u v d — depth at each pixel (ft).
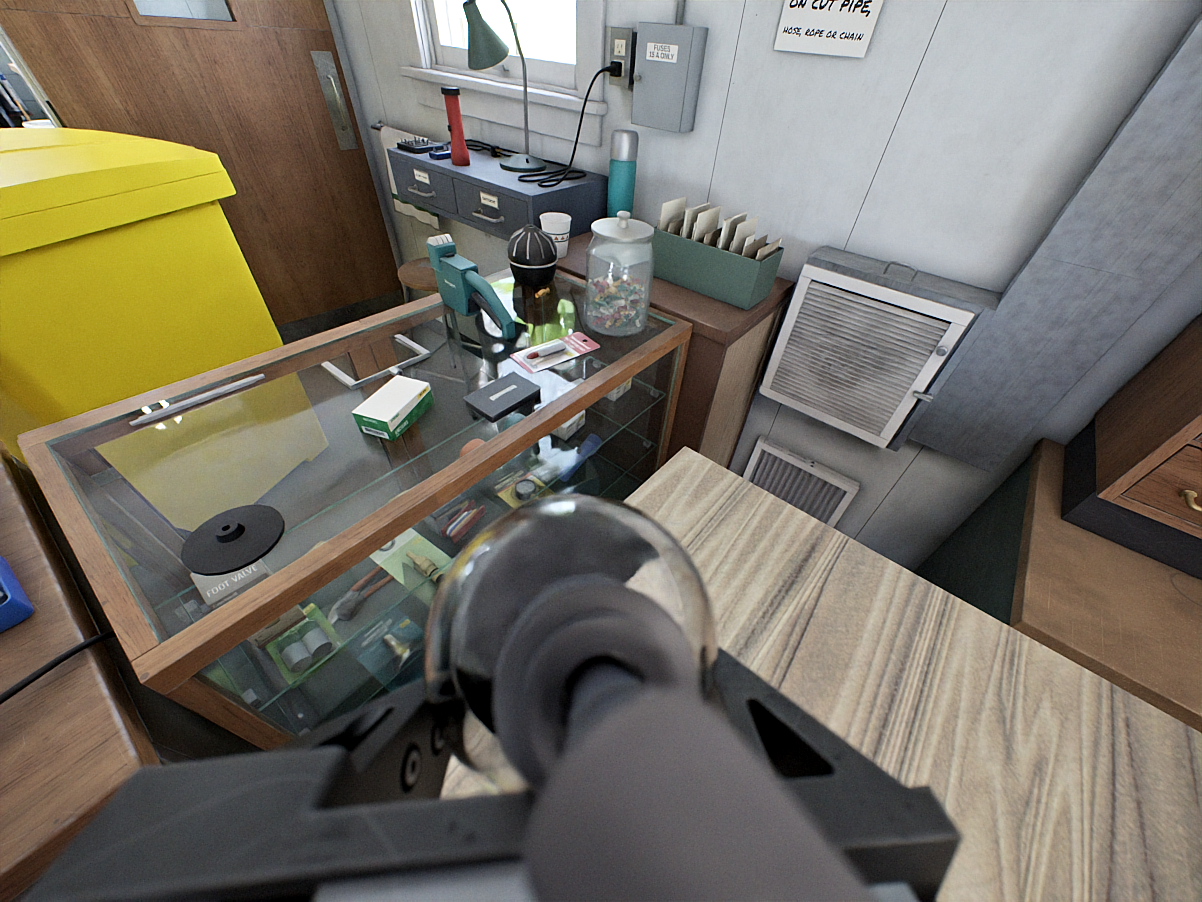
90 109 4.722
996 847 1.372
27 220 3.118
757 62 3.434
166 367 4.186
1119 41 2.429
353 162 6.653
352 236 7.116
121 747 1.256
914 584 2.025
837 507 4.879
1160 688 2.131
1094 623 2.354
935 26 2.795
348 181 6.720
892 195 3.337
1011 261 3.122
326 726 0.292
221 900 0.182
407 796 0.285
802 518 2.264
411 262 6.195
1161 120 2.325
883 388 3.664
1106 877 1.341
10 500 1.818
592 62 4.152
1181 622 2.394
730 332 3.292
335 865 0.181
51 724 1.286
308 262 6.836
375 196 7.088
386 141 6.327
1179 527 2.458
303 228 6.582
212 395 2.336
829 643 1.799
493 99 5.059
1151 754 1.588
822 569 2.051
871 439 3.956
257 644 2.059
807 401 4.162
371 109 6.550
